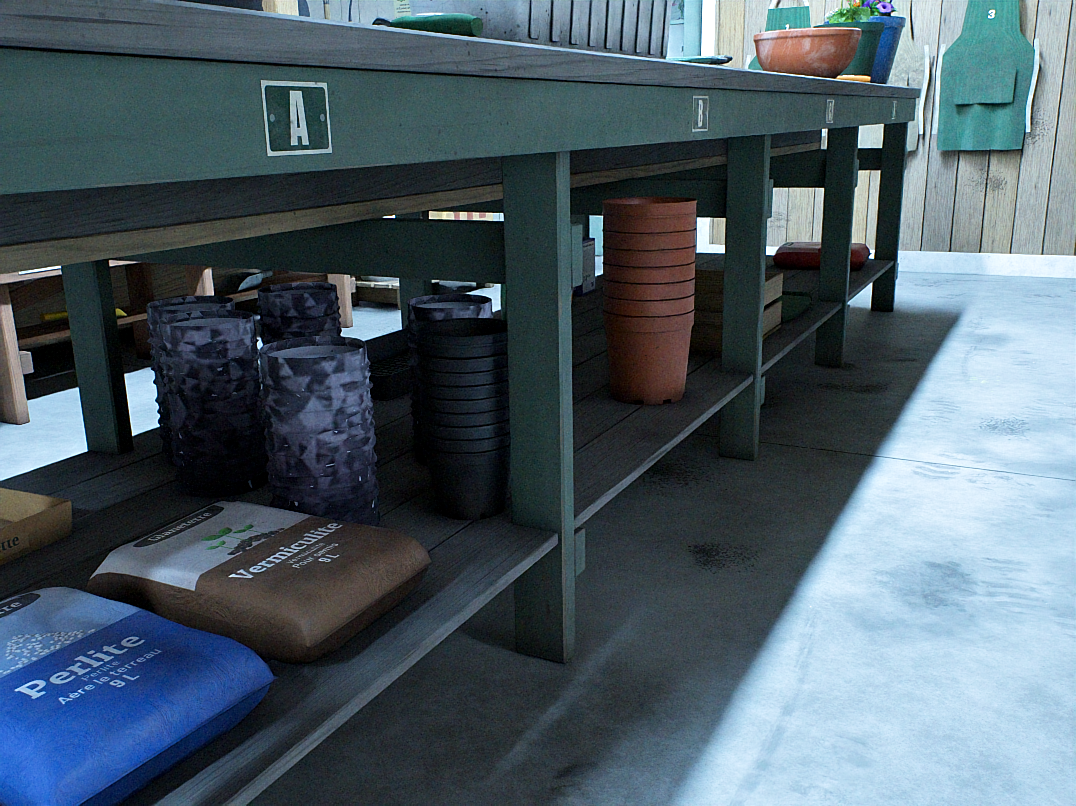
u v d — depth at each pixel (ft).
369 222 5.203
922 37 16.707
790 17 17.311
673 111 5.549
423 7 4.520
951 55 16.391
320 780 4.308
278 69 2.799
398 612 4.212
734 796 4.150
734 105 6.515
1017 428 8.856
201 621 3.949
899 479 7.684
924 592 5.873
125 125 2.371
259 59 2.689
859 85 9.853
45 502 5.140
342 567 3.985
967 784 4.204
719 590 5.943
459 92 3.621
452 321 5.299
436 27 3.768
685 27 18.583
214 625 3.917
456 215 15.897
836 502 7.254
